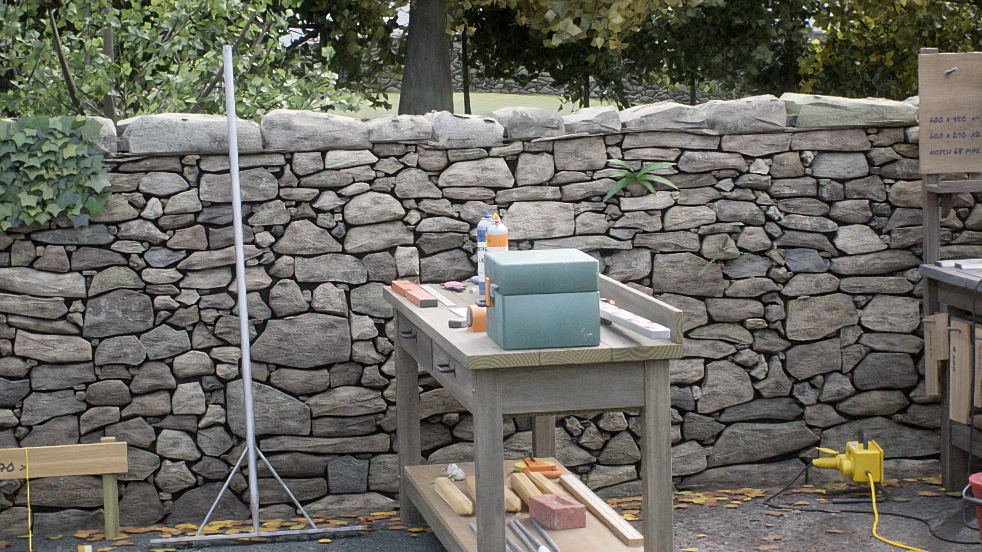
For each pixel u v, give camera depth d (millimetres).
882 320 8677
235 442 8307
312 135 8318
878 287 8664
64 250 8192
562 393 6530
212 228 8334
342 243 8409
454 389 6907
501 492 6518
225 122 8285
